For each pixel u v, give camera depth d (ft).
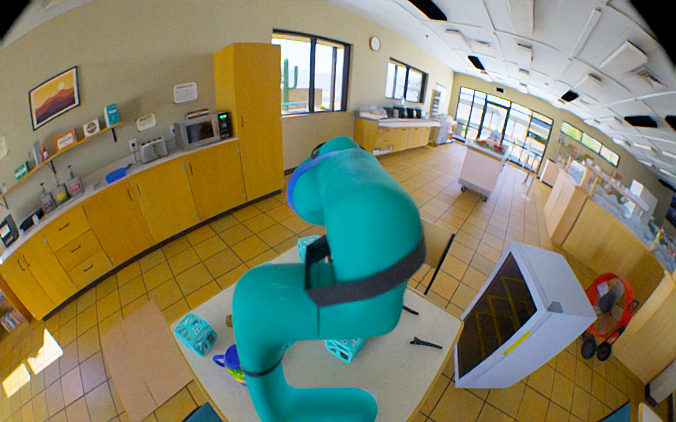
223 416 1.464
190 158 5.964
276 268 0.691
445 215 9.211
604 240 5.786
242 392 1.665
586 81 3.912
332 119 11.812
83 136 3.702
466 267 6.661
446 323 2.308
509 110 18.092
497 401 3.334
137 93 4.502
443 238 3.439
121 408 2.653
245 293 0.636
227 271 6.115
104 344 3.642
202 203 7.094
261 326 0.622
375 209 0.487
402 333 2.224
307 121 10.698
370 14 7.938
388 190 0.500
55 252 3.325
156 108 5.364
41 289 2.998
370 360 1.991
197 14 4.012
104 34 2.108
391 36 10.746
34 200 2.843
